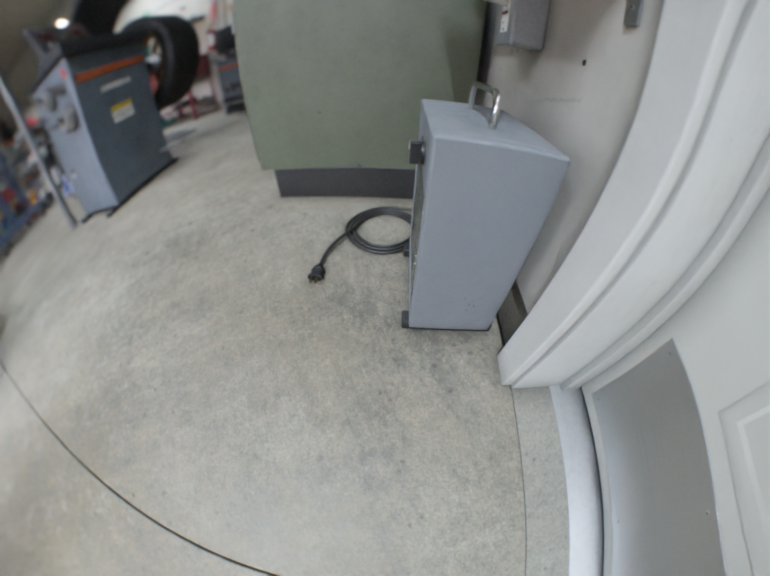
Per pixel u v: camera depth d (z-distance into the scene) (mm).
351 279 529
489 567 203
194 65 887
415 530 246
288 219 671
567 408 350
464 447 323
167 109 2119
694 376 153
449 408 363
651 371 222
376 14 367
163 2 1083
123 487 197
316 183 717
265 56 425
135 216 733
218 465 277
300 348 420
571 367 322
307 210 701
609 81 148
